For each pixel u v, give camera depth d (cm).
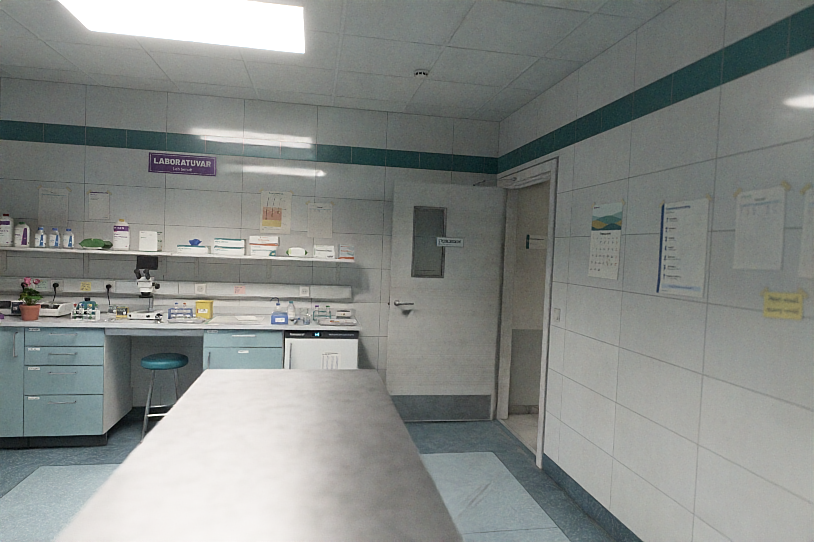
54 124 401.3
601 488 286.3
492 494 318.2
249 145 428.2
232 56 331.0
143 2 256.3
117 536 101.5
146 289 384.0
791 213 177.6
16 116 396.4
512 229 458.4
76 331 356.2
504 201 455.9
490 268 451.4
